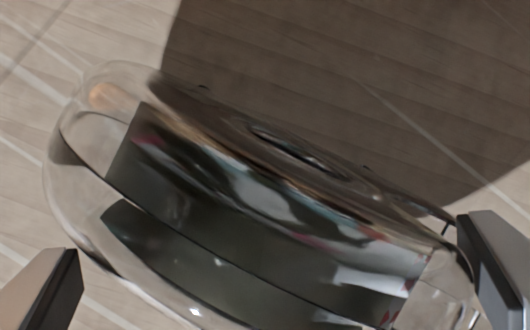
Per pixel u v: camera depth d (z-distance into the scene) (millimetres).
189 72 176
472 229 132
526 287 110
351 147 187
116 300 185
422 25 183
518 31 188
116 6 170
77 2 169
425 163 191
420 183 192
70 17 169
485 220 134
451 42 186
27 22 168
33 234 178
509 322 109
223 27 175
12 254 178
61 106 173
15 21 167
